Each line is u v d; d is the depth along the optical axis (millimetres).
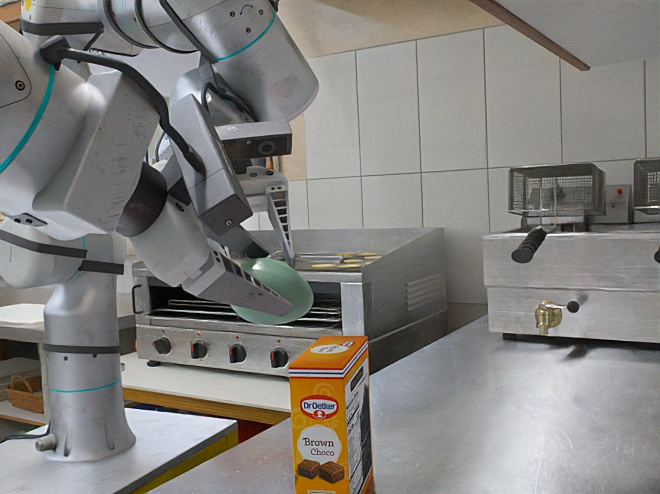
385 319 1749
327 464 738
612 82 1843
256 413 1638
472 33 2031
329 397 731
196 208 443
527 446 952
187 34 809
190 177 462
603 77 1854
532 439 977
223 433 1308
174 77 9653
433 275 2012
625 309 1459
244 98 857
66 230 429
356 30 2237
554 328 1540
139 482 1092
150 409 2552
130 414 1424
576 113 1898
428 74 2114
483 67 2023
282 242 672
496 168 2030
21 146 376
